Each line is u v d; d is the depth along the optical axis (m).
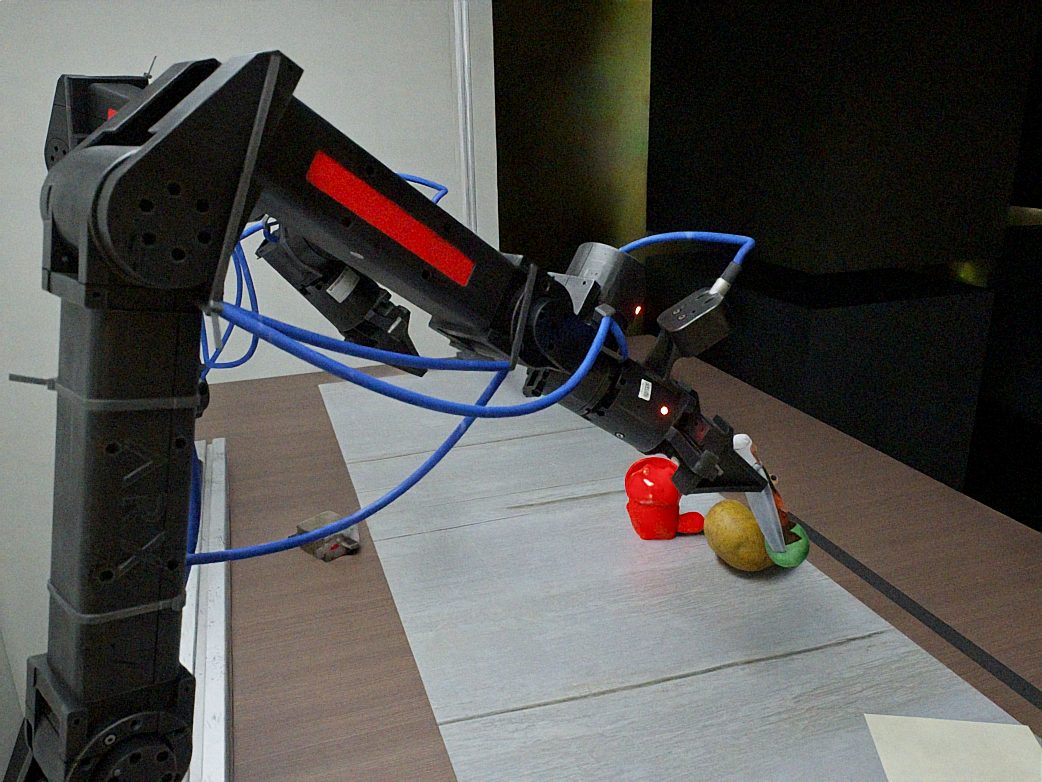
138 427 0.371
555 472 1.079
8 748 1.811
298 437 1.218
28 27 1.554
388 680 0.692
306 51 1.724
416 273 0.464
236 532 0.943
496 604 0.792
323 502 1.013
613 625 0.757
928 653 0.710
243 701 0.671
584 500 1.000
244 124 0.360
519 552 0.885
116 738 0.391
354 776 0.592
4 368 1.709
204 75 0.422
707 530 0.840
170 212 0.345
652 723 0.635
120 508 0.373
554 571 0.847
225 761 0.555
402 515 0.971
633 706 0.653
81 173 0.351
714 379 1.443
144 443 0.375
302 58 1.726
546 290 0.537
